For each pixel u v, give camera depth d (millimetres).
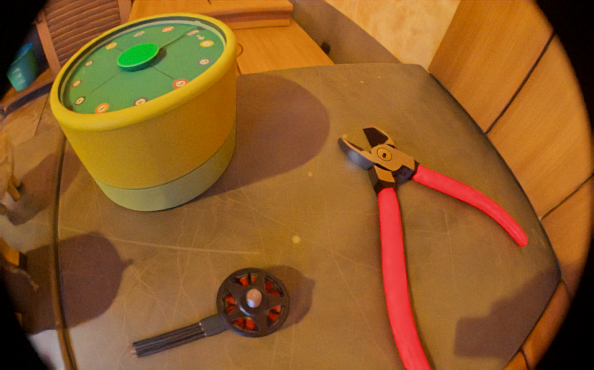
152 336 91
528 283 125
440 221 143
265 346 97
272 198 136
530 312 113
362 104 189
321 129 168
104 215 116
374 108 189
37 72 782
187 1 362
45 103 823
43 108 804
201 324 96
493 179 172
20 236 95
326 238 129
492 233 144
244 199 134
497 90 170
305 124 168
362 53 342
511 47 140
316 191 142
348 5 328
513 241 143
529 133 152
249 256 118
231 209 130
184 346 91
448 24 200
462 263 130
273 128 162
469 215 149
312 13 420
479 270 128
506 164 191
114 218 116
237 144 152
